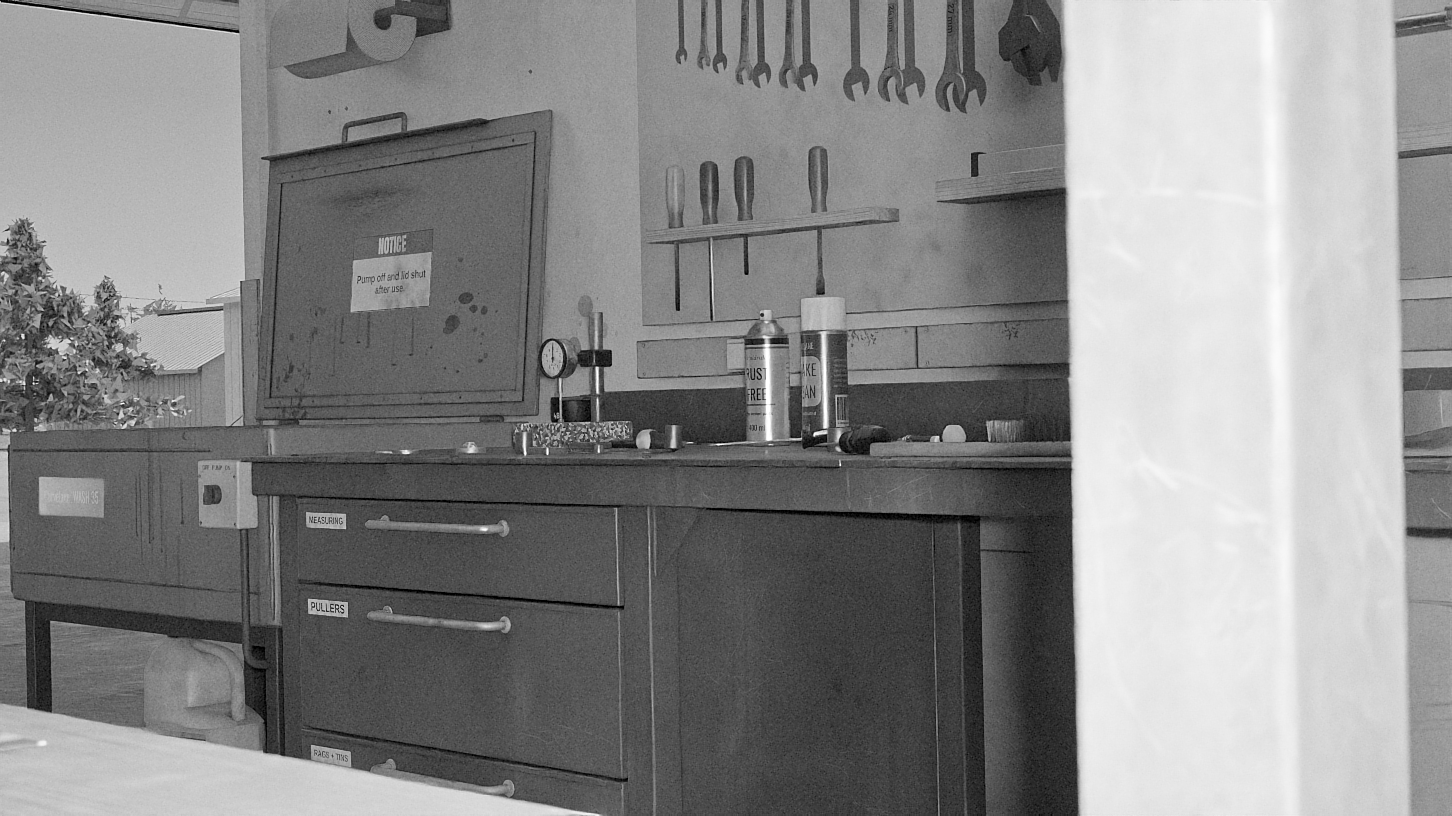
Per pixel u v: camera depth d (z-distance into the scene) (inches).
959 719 116.36
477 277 150.25
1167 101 12.78
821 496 89.68
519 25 149.35
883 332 123.48
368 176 160.83
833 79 126.79
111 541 143.26
